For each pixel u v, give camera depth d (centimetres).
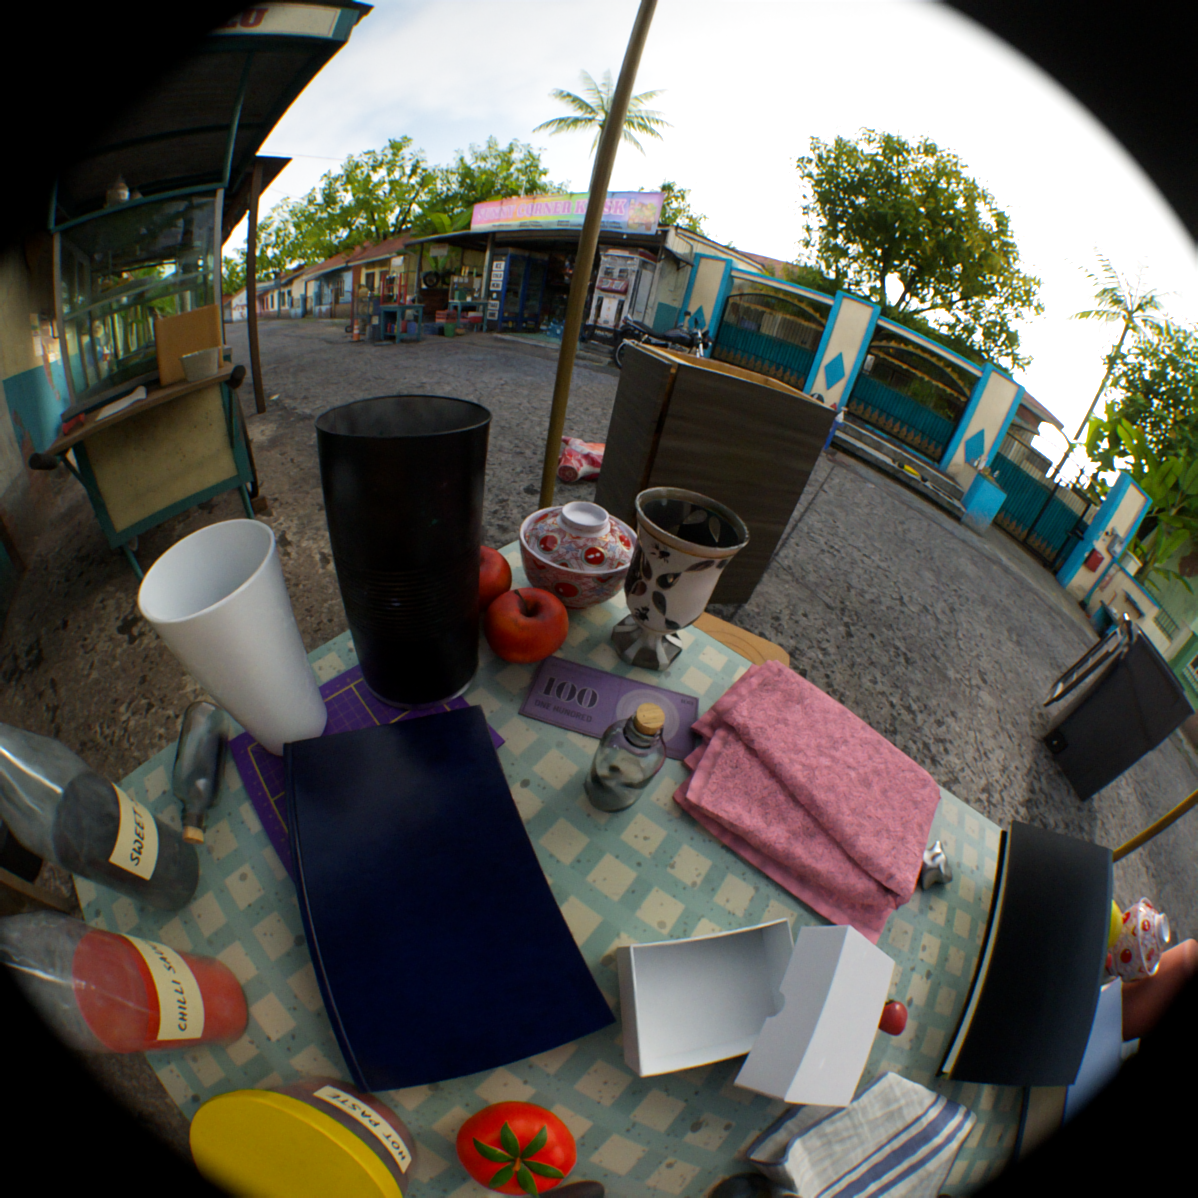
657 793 27.1
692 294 642.8
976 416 444.9
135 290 39.2
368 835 18.2
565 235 609.7
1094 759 100.4
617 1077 12.2
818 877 21.3
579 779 26.9
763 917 20.7
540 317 912.5
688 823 25.6
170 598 14.5
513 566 43.1
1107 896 10.1
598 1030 14.5
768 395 104.8
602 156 49.2
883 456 500.9
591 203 57.2
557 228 557.7
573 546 34.2
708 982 17.1
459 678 28.5
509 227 601.9
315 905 14.3
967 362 411.5
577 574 33.5
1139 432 270.0
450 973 14.0
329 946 13.0
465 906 16.9
